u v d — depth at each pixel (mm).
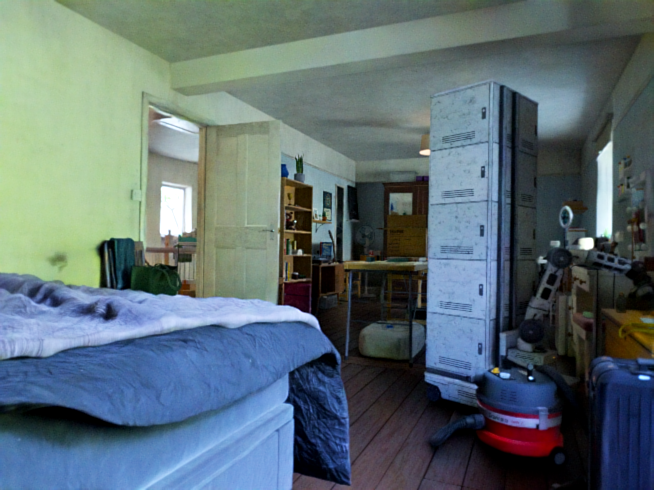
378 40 3386
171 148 7773
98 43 3439
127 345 913
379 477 1724
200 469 1031
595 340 2584
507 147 2465
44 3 3051
